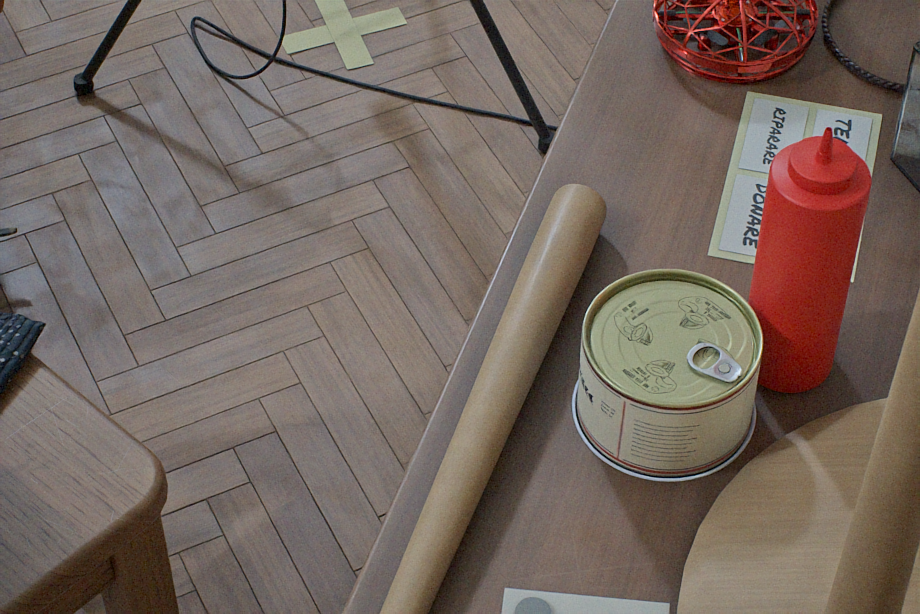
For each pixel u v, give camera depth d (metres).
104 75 1.975
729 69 1.330
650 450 1.108
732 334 1.116
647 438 1.101
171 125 1.926
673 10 1.363
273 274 1.796
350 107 1.945
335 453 1.661
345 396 1.702
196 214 1.846
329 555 1.593
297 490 1.635
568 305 1.212
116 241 1.823
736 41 1.349
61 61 1.988
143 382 1.711
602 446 1.131
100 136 1.916
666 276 1.144
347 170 1.886
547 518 1.106
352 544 1.600
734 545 1.073
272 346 1.739
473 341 1.193
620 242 1.248
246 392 1.704
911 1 1.407
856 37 1.380
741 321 1.123
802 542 1.075
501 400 1.126
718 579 1.058
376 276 1.795
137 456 1.090
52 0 2.052
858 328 1.201
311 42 2.007
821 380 1.168
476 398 1.128
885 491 0.820
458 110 1.943
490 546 1.093
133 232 1.830
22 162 1.891
